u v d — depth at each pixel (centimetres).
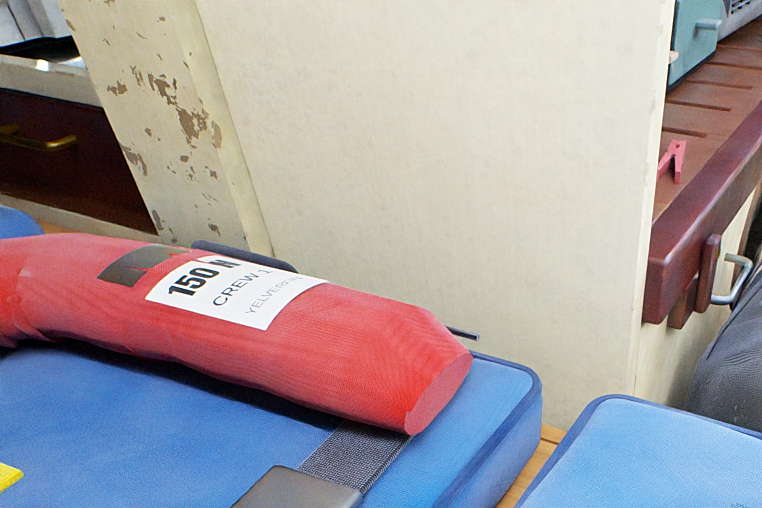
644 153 36.9
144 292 39.7
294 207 51.1
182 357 39.1
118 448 38.7
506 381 43.3
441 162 42.9
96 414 41.0
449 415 40.7
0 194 78.2
